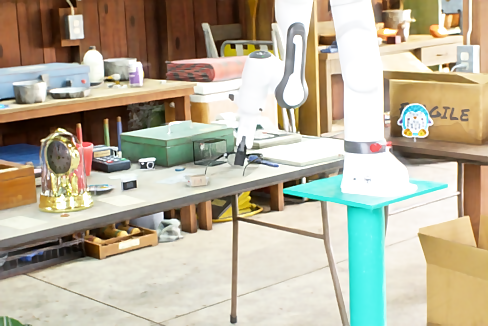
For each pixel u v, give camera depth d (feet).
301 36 9.443
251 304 13.430
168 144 10.372
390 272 14.561
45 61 17.464
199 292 14.039
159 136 10.584
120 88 16.367
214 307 13.376
